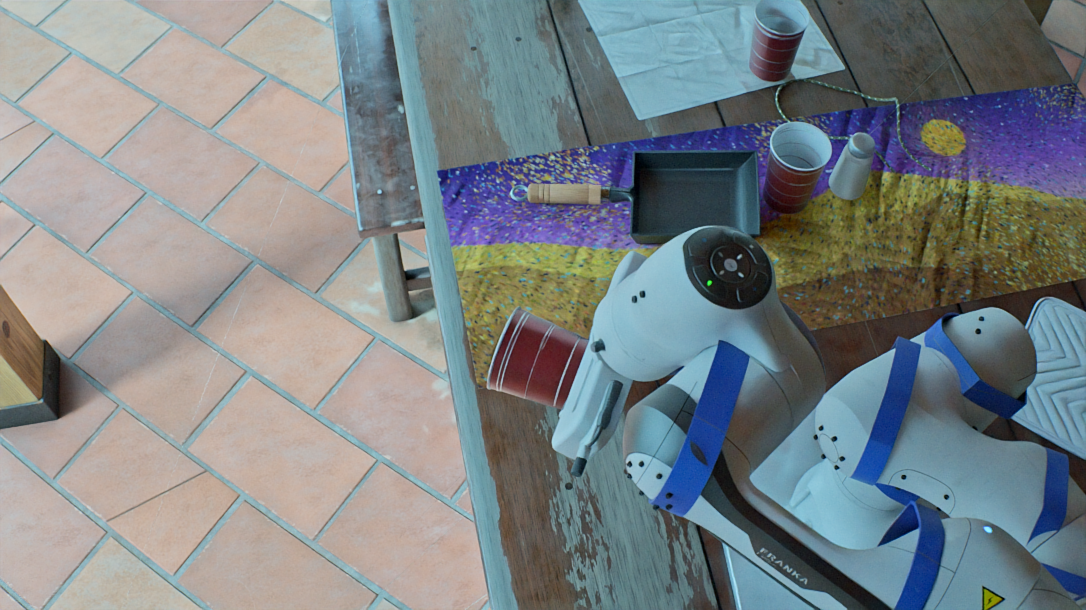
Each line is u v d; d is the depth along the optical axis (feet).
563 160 5.423
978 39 5.956
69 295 8.009
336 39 7.385
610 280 5.056
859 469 3.316
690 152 5.276
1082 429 4.665
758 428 2.624
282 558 6.992
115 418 7.487
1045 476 3.099
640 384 4.786
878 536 4.014
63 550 6.969
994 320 3.451
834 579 2.502
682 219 5.192
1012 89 5.761
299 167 8.661
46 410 7.320
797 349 2.702
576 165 5.408
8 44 9.404
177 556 6.977
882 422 3.246
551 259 5.116
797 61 5.812
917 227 5.249
